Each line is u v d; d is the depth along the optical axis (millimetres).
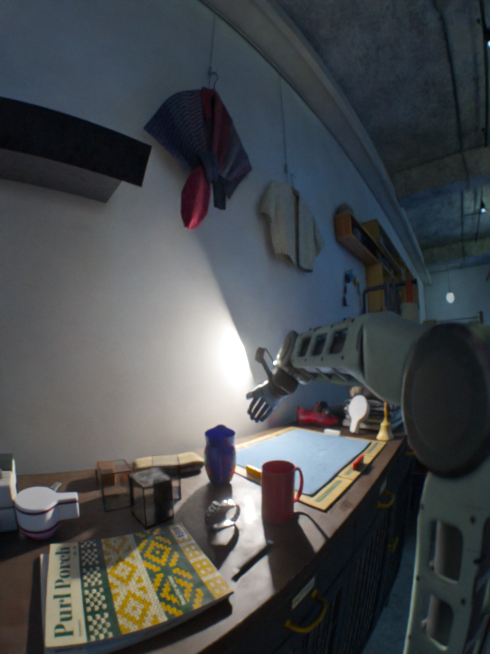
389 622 990
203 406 1073
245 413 1241
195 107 1034
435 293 7080
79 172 573
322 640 434
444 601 142
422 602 161
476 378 142
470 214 3607
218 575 339
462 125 1985
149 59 927
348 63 1798
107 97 798
